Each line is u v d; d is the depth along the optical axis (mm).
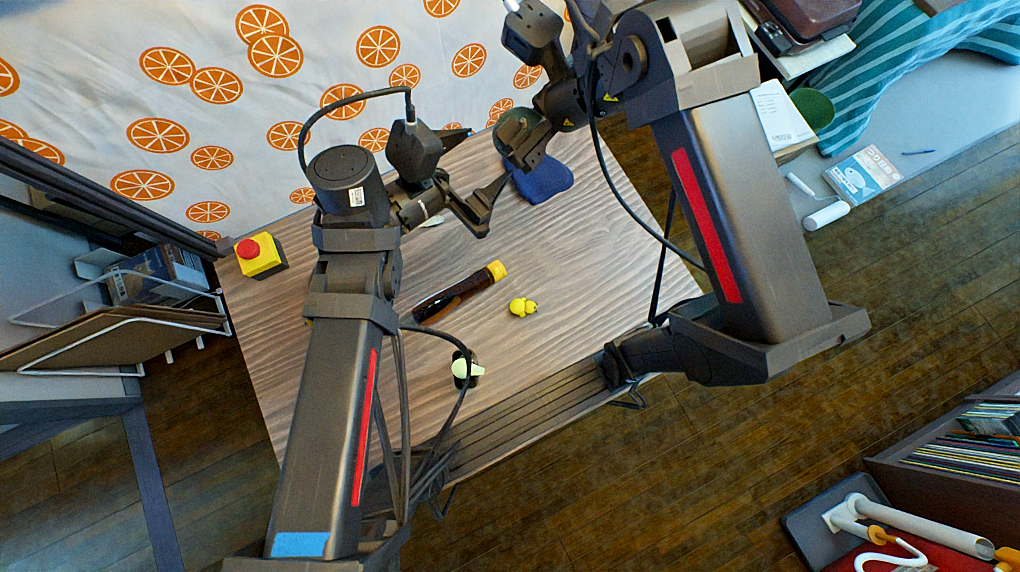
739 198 261
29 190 1406
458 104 773
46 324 1200
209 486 1368
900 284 1514
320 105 627
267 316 787
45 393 1153
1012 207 1588
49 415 1183
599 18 301
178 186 641
